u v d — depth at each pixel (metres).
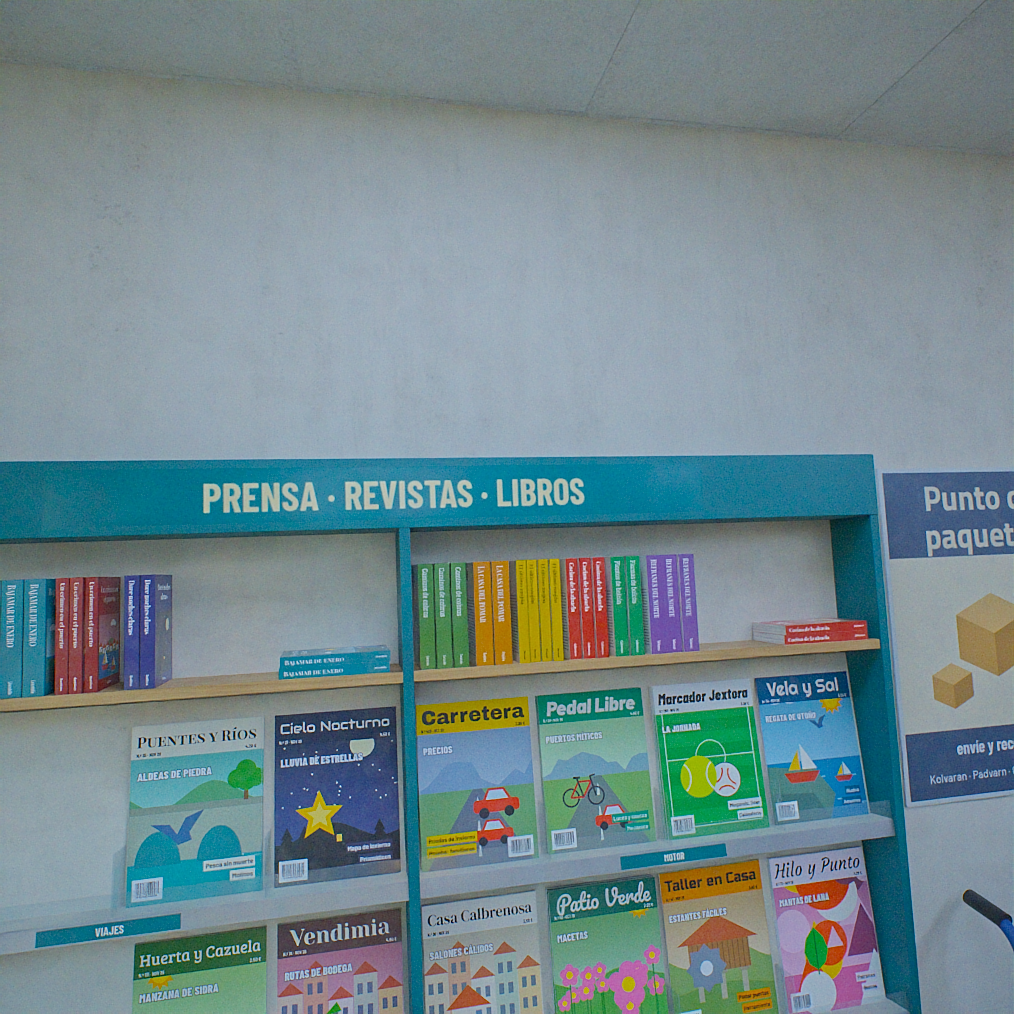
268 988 1.230
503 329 1.484
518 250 1.507
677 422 1.543
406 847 1.244
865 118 1.615
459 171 1.498
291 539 1.340
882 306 1.676
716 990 1.363
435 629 1.271
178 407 1.341
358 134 1.462
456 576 1.273
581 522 1.321
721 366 1.577
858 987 1.412
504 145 1.524
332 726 1.292
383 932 1.275
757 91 1.511
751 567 1.523
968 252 1.741
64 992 1.173
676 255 1.581
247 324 1.381
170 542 1.297
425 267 1.463
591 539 1.458
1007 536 1.677
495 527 1.351
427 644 1.257
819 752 1.461
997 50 1.417
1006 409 1.719
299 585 1.335
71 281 1.325
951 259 1.729
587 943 1.325
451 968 1.280
